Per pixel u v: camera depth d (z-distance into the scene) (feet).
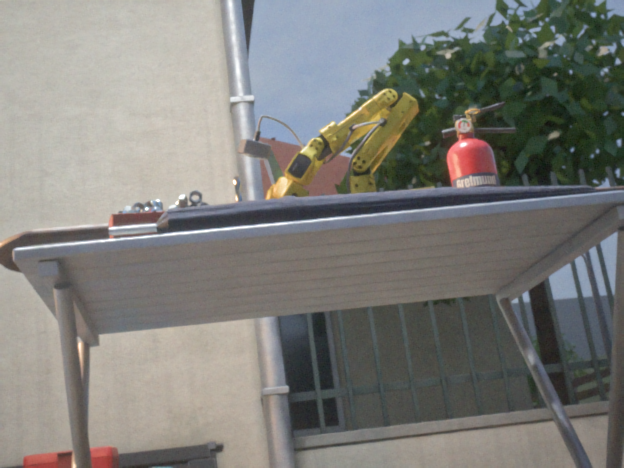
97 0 12.862
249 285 5.040
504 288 5.900
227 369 11.265
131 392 11.114
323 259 4.678
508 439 12.423
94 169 12.033
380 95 5.198
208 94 12.474
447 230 4.419
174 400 11.109
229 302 5.399
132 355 11.261
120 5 12.855
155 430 10.981
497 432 12.446
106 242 4.113
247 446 10.976
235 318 5.881
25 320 11.334
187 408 11.086
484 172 5.981
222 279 4.835
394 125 5.151
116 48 12.631
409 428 12.365
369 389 12.862
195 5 12.917
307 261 4.679
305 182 5.183
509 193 4.474
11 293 11.436
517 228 4.539
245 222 4.335
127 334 11.342
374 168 5.252
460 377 12.984
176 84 12.498
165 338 11.351
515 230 4.572
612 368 4.608
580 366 13.126
